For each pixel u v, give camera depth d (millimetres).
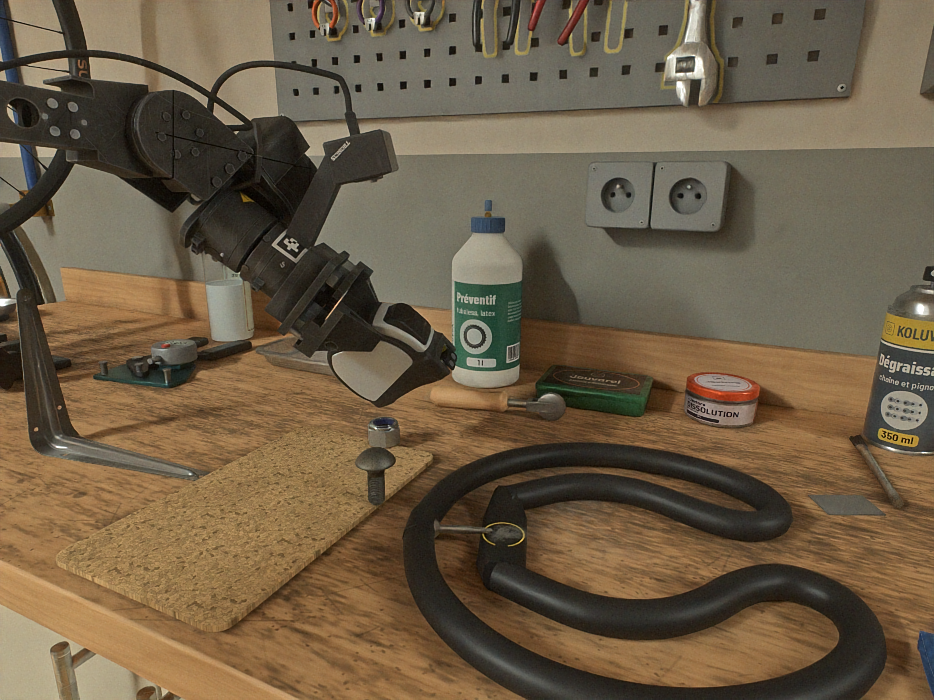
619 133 744
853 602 357
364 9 837
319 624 366
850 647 323
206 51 996
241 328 980
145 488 524
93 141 395
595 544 447
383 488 486
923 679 331
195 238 477
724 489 514
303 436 616
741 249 716
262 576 401
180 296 1136
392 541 449
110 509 491
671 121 716
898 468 570
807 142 662
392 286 945
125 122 408
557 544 447
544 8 733
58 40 1143
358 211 940
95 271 1232
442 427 654
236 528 455
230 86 991
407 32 818
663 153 728
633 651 347
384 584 402
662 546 446
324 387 776
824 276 685
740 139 689
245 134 502
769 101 667
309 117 919
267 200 501
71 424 622
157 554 424
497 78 779
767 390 721
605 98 727
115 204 1184
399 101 847
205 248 489
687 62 655
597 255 792
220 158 449
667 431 648
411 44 819
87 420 667
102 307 1233
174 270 1156
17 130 362
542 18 737
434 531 438
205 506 485
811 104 653
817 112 652
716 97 675
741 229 711
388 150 468
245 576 401
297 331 479
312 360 803
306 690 320
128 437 625
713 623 358
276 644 350
